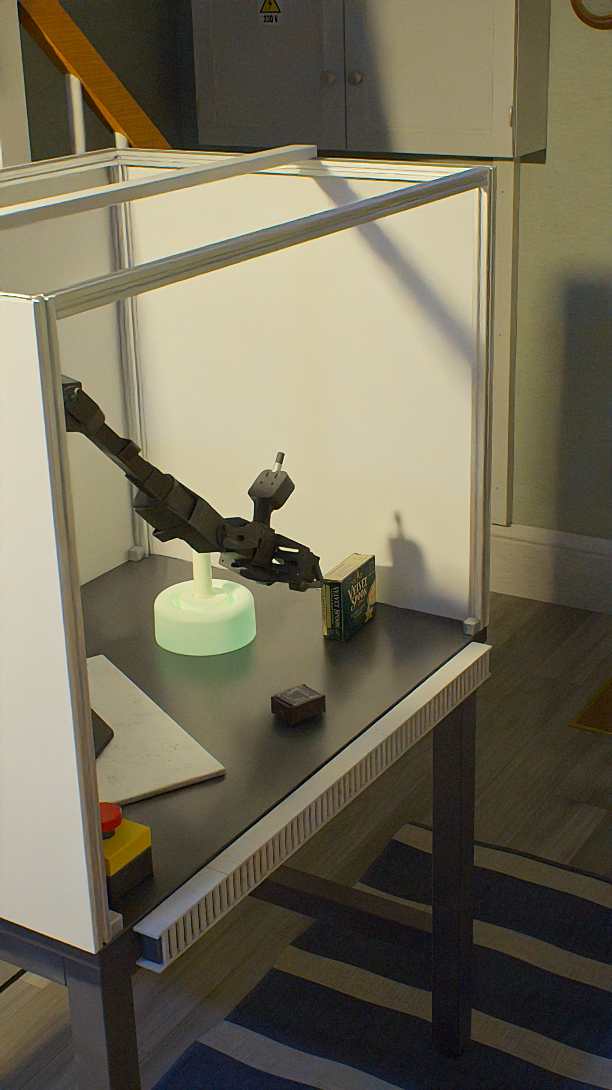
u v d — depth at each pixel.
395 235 1.986
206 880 1.553
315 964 2.562
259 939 2.641
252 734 1.834
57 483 1.273
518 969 2.536
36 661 1.347
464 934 2.261
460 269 1.952
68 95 2.370
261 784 1.723
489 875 2.795
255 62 3.680
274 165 1.927
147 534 2.383
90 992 1.486
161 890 1.533
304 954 2.590
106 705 1.897
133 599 2.231
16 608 1.338
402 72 3.491
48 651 1.334
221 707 1.903
